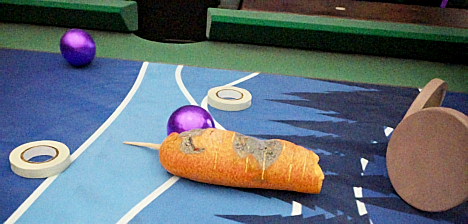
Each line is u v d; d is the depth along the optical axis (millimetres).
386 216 326
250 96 470
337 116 459
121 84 502
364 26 589
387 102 494
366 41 595
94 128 415
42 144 370
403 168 335
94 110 446
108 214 314
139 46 616
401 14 648
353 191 350
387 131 436
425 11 670
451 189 302
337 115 461
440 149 304
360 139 421
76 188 337
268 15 614
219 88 483
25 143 388
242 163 319
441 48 586
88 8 619
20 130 406
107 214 314
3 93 469
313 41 611
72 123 421
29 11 641
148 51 601
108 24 642
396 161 339
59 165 349
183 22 738
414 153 323
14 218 306
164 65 557
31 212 312
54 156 356
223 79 528
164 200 330
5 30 648
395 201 342
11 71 519
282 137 417
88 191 335
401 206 337
